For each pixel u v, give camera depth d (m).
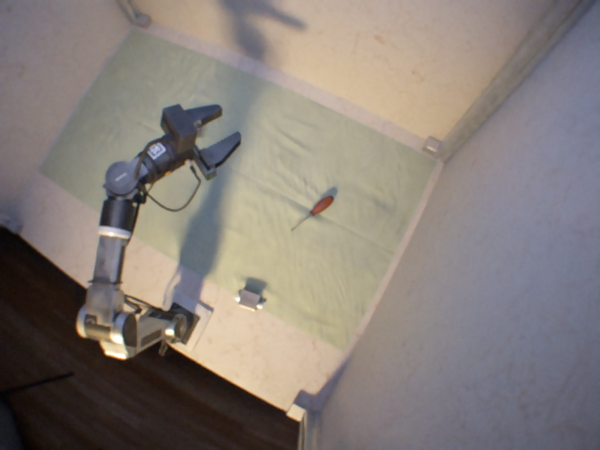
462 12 0.587
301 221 1.040
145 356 1.782
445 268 0.590
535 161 0.417
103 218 0.583
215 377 1.766
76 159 1.093
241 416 1.733
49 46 0.903
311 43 0.921
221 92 1.123
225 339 1.003
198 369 1.772
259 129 1.101
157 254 1.042
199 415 1.732
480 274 0.436
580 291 0.228
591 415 0.160
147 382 1.759
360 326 1.007
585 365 0.186
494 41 0.609
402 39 0.744
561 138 0.365
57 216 1.063
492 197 0.524
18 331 1.794
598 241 0.231
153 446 1.699
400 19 0.689
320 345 0.999
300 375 0.986
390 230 1.049
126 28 1.171
